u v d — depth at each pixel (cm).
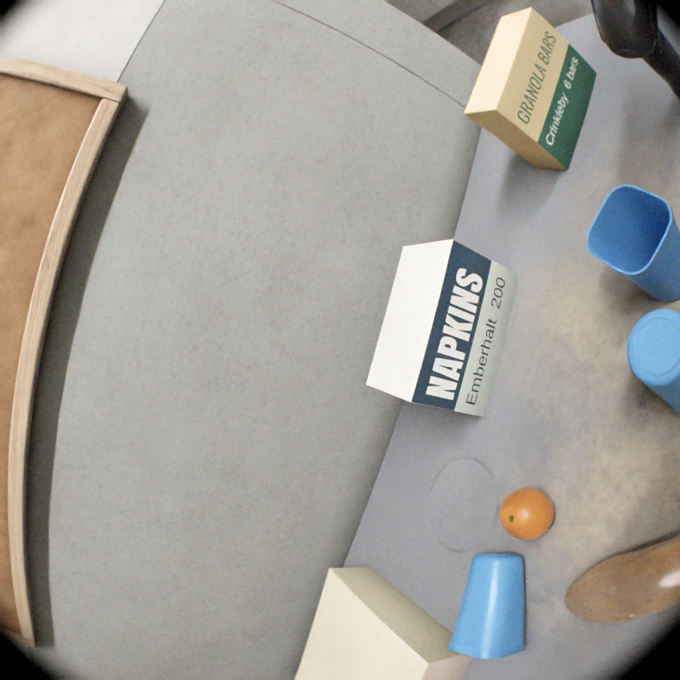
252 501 51.9
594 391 33.4
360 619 41.1
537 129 38.4
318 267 51.3
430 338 40.4
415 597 44.0
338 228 51.6
